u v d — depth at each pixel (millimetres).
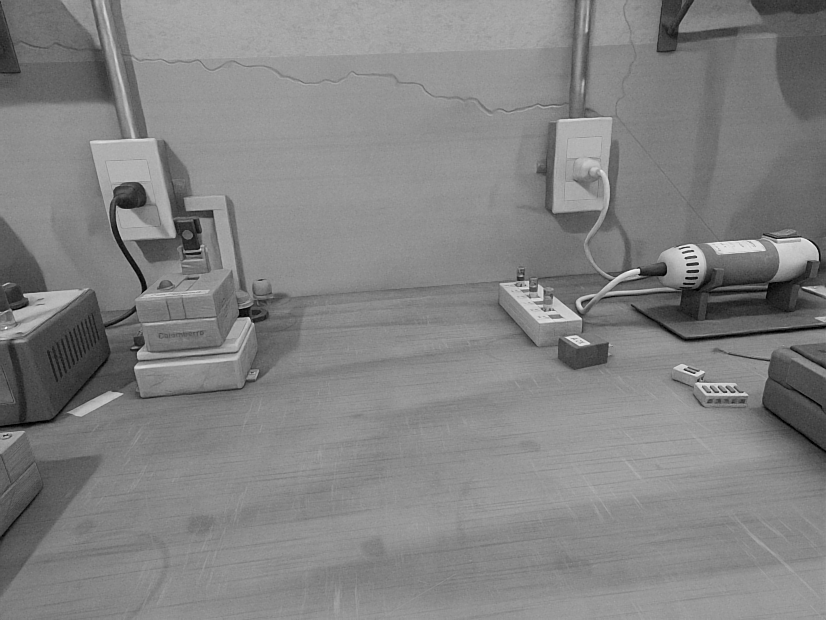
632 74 675
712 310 576
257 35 611
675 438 370
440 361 501
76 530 311
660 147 711
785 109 714
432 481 337
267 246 692
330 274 715
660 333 541
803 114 719
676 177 727
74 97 610
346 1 610
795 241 539
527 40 647
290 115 643
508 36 642
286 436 393
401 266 723
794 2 670
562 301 644
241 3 598
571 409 411
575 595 254
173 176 650
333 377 479
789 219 769
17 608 263
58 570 284
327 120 650
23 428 421
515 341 537
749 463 342
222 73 619
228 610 255
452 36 635
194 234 485
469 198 703
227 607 257
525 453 361
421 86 649
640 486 325
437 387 453
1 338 399
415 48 635
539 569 269
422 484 335
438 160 681
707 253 526
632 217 739
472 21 632
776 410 381
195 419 421
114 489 344
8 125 612
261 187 667
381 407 426
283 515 314
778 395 378
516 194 709
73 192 643
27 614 259
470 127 672
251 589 266
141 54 603
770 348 498
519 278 620
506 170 696
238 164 654
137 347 557
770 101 708
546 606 249
